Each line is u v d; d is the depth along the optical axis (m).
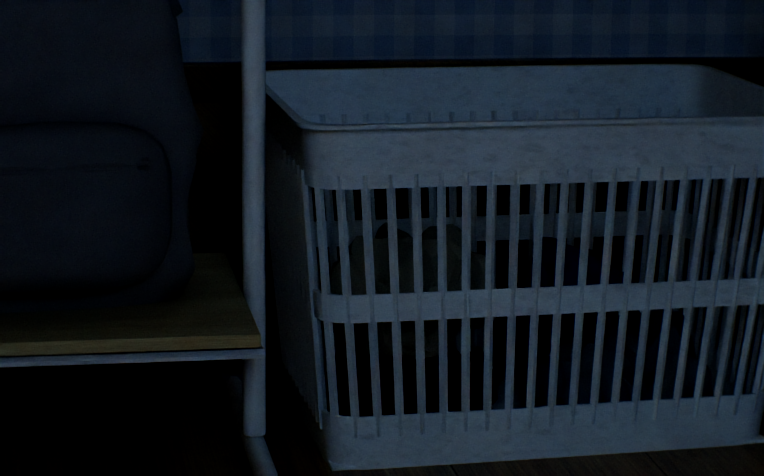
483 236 2.126
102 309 1.725
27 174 1.650
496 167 1.777
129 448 1.891
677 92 2.150
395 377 1.821
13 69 1.659
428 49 2.161
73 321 1.685
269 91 1.915
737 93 2.041
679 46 2.216
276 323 2.178
